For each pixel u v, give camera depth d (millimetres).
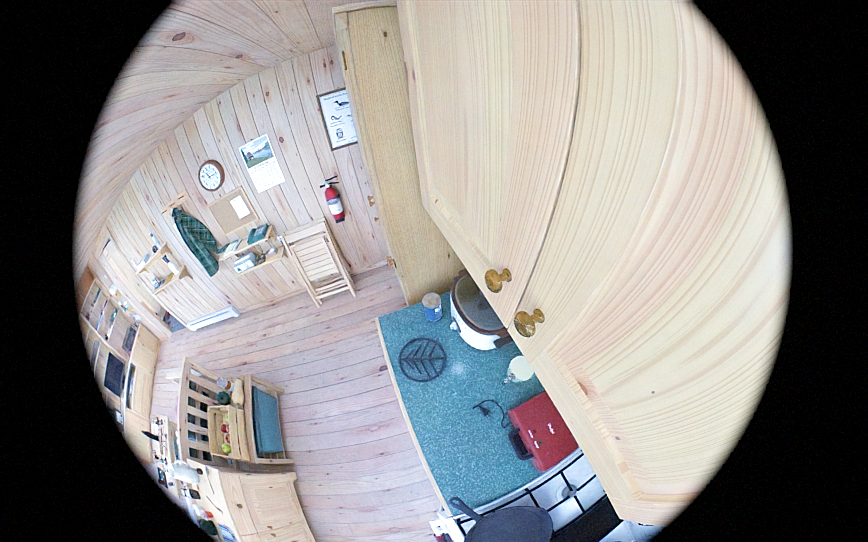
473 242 377
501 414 573
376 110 463
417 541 478
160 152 589
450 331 837
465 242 394
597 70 71
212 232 1293
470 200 319
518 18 93
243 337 1722
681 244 64
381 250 2266
